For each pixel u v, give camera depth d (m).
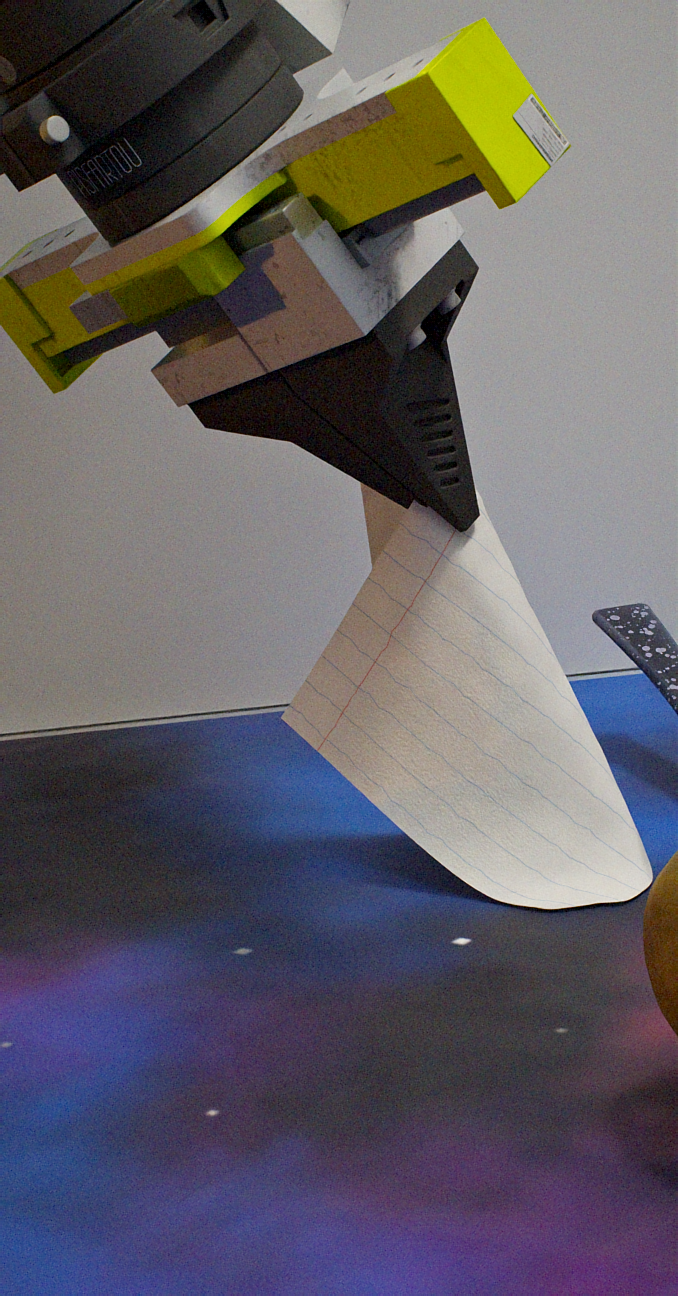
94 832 0.806
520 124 0.640
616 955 0.692
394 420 0.708
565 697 0.741
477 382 0.902
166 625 0.903
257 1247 0.559
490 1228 0.560
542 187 0.892
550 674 0.739
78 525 0.892
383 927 0.720
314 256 0.672
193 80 0.673
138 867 0.775
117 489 0.892
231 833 0.798
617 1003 0.664
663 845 0.766
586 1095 0.616
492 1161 0.588
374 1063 0.639
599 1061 0.633
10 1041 0.665
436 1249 0.553
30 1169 0.599
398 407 0.709
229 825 0.805
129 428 0.888
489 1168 0.585
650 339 0.907
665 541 0.922
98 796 0.838
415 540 0.733
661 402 0.912
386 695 0.743
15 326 0.771
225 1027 0.665
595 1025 0.652
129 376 0.885
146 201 0.681
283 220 0.671
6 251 0.871
